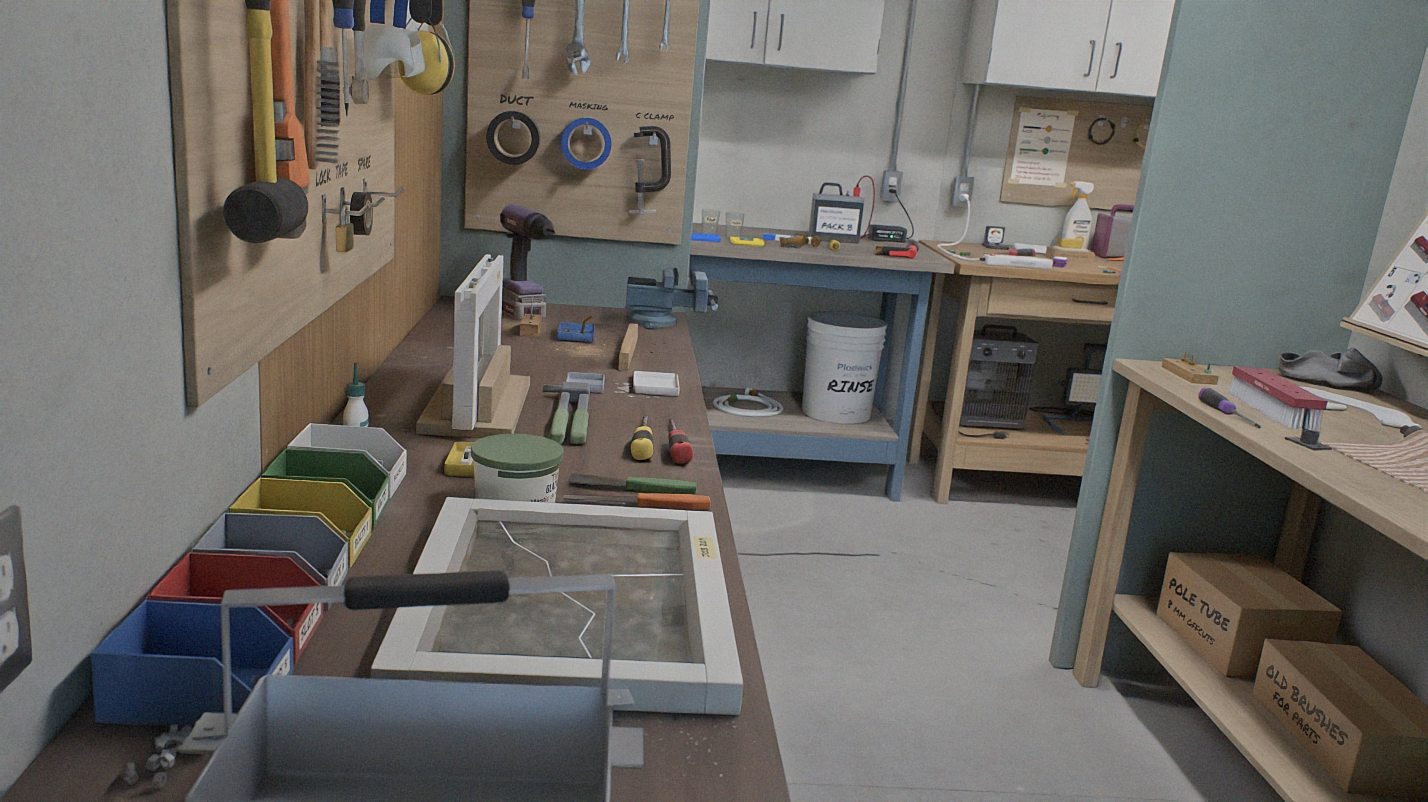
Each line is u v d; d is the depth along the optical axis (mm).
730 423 4047
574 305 2637
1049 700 2840
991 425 4248
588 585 797
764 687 1038
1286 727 2343
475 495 1406
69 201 862
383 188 1895
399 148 2068
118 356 961
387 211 1937
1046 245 4459
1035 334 4560
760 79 4218
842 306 4482
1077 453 4117
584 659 997
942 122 4301
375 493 1387
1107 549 2817
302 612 1094
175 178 1058
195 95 1062
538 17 2462
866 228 4399
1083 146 4346
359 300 1824
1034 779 2504
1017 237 4443
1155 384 2541
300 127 1238
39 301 827
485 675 963
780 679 2824
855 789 2409
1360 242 2724
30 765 862
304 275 1456
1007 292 3912
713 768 910
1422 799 2141
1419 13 2582
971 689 2858
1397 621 2568
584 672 975
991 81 3971
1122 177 4388
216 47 1108
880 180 4350
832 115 4270
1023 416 4247
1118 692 2911
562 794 857
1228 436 2232
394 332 2125
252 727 811
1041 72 3972
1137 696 2900
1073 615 2965
